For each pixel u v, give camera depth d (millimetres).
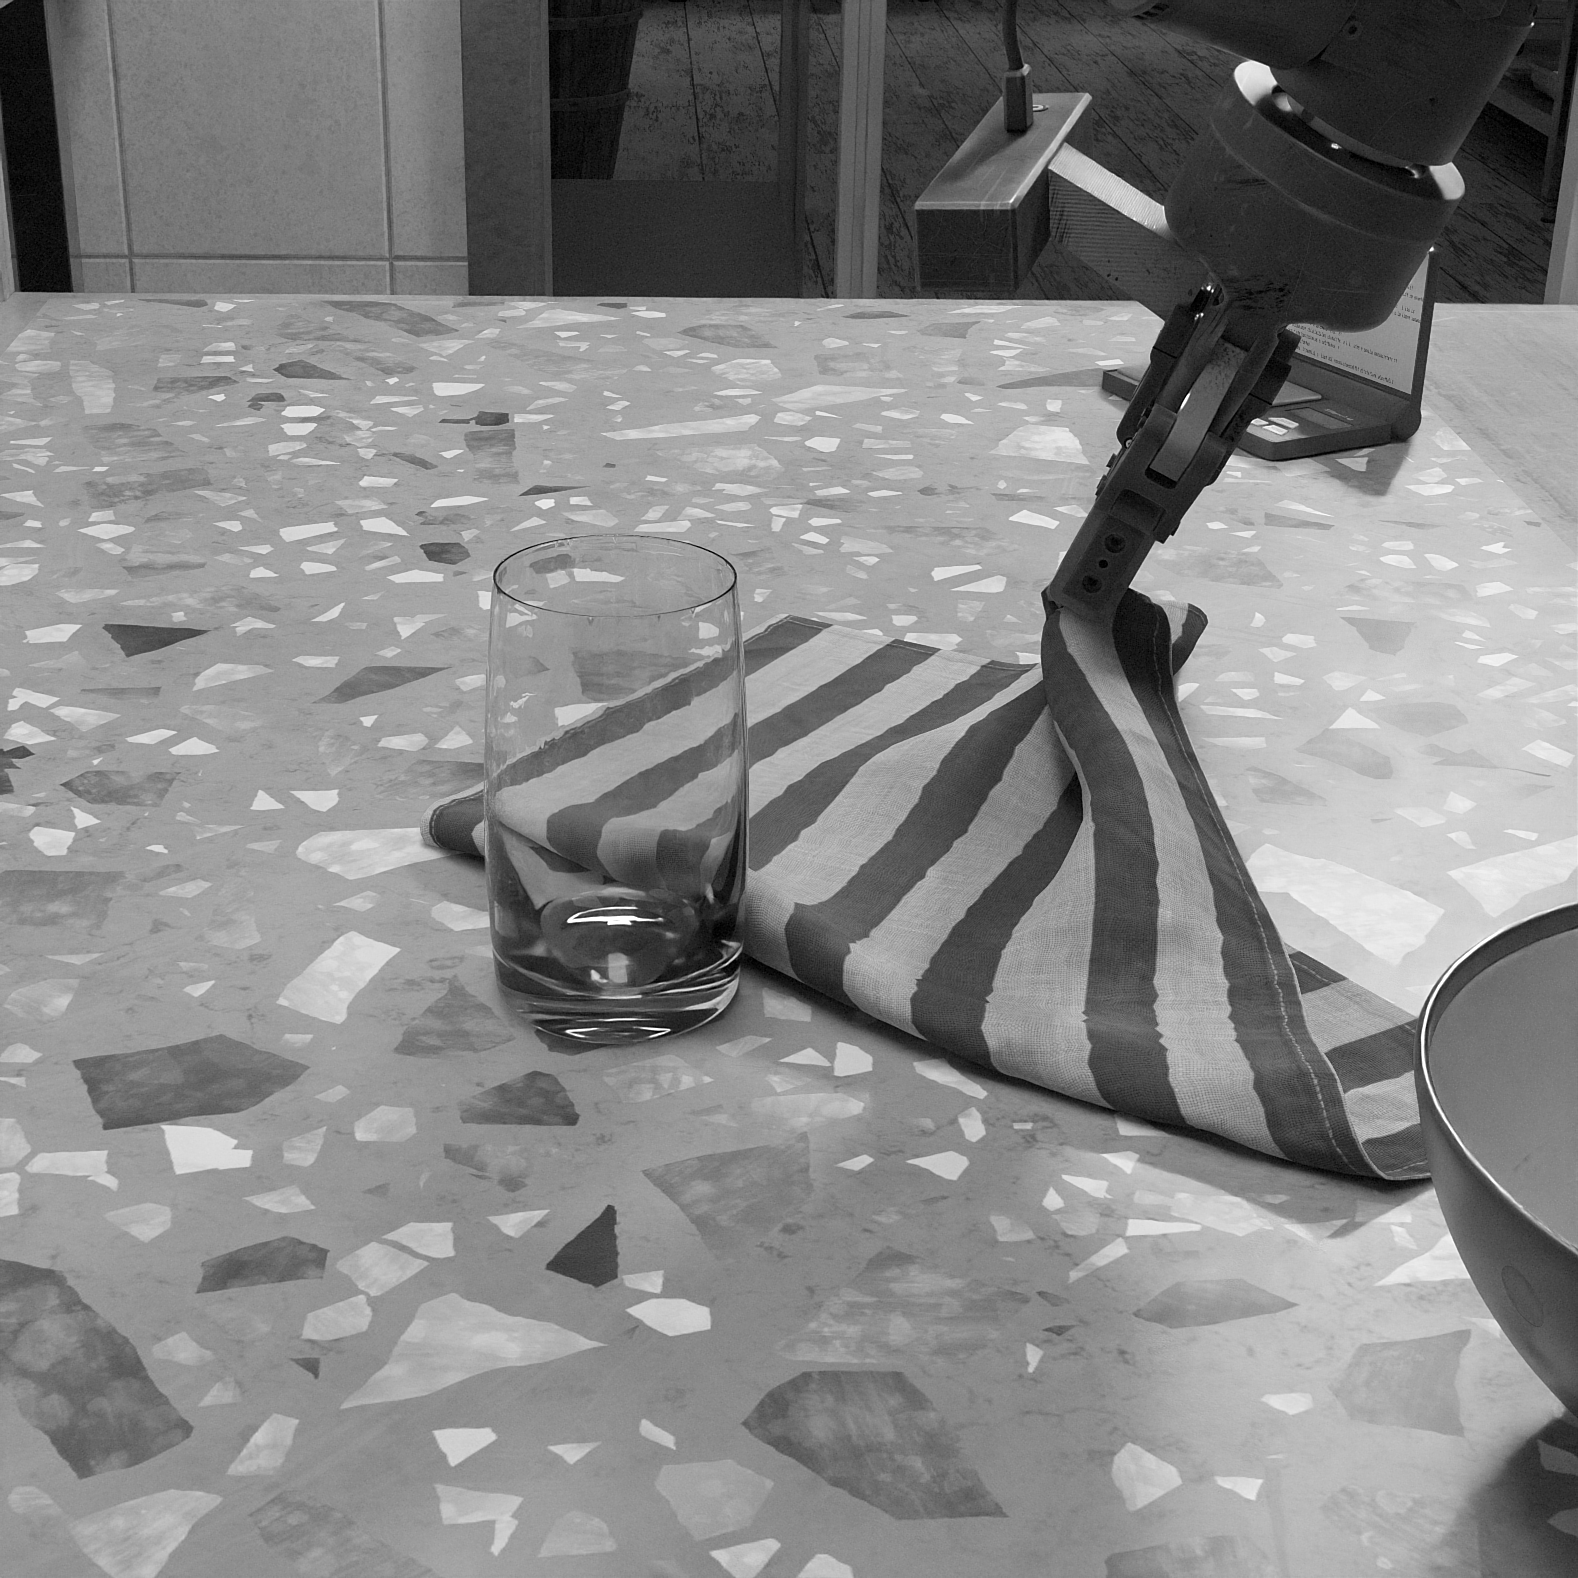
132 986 701
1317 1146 624
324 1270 584
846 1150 634
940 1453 530
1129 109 6176
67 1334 560
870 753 836
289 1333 562
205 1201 608
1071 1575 498
